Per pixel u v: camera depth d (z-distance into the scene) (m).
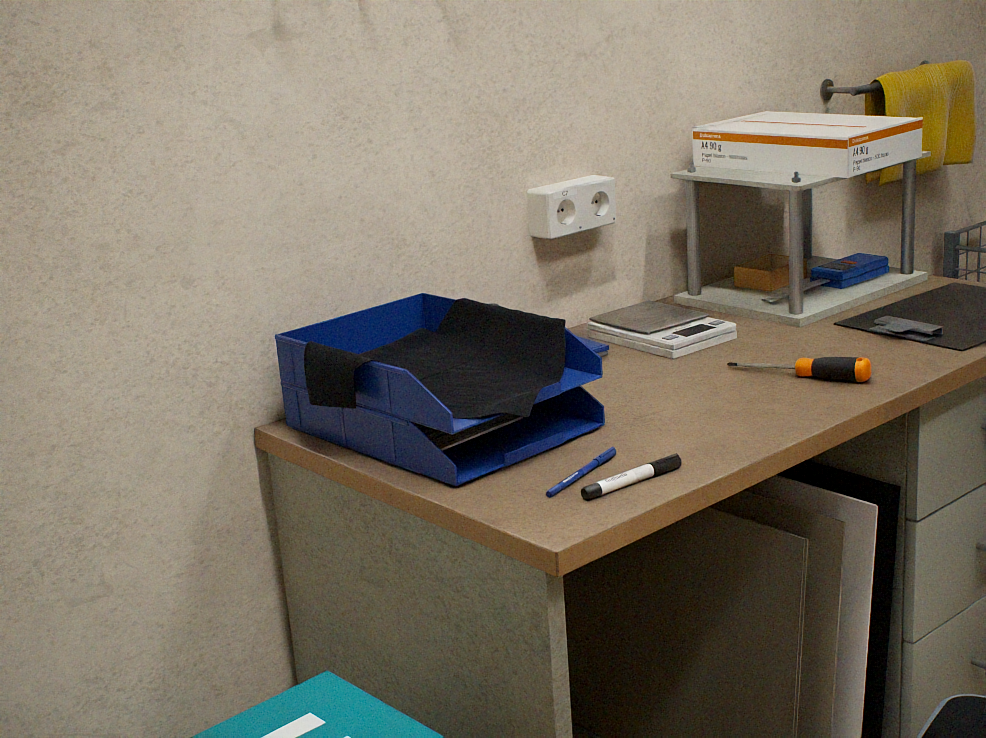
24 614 1.633
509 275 2.058
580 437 1.673
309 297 1.822
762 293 2.225
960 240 2.918
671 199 2.271
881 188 2.680
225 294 1.735
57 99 1.541
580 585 2.097
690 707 1.955
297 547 1.809
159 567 1.746
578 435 1.666
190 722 1.823
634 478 1.509
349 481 1.639
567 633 2.140
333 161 1.807
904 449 1.872
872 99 2.523
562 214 2.069
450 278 1.981
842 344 1.969
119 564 1.706
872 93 2.519
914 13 2.643
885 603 1.935
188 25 1.631
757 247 2.451
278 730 1.427
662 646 1.979
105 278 1.621
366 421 1.637
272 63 1.717
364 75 1.814
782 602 1.789
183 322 1.702
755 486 1.984
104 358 1.640
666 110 2.222
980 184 2.930
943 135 2.597
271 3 1.700
